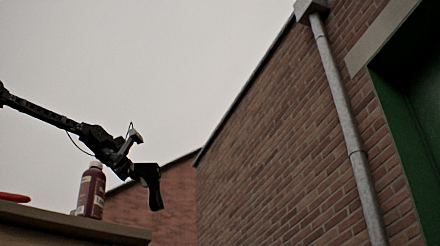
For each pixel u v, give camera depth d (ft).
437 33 6.821
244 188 11.090
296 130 9.274
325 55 8.166
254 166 10.836
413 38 6.916
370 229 5.806
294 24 10.567
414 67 7.336
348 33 8.191
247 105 12.236
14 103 4.208
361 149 6.639
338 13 8.692
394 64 7.394
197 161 15.242
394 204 5.955
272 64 11.289
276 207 9.281
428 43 6.999
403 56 7.244
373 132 6.826
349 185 7.087
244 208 10.796
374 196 6.086
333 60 8.040
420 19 6.591
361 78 7.484
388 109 6.808
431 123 6.660
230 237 11.143
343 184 7.269
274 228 9.121
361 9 7.903
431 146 6.548
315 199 7.963
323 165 7.976
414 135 6.678
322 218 7.579
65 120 4.625
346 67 7.997
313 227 7.764
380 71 7.528
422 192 5.811
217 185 12.955
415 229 5.432
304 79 9.470
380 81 7.288
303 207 8.280
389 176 6.210
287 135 9.609
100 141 4.747
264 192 9.981
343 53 8.199
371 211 5.931
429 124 6.700
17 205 2.649
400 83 7.521
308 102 9.069
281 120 10.052
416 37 6.898
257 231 9.812
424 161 6.336
